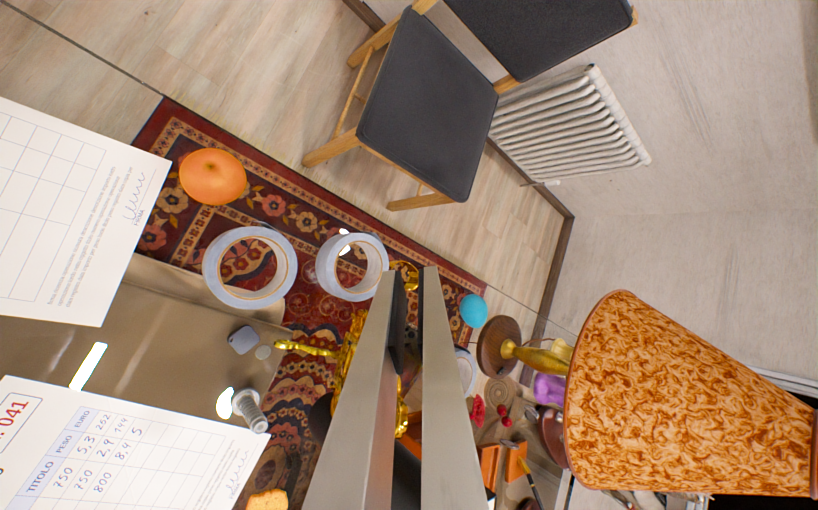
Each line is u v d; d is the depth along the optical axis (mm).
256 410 433
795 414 408
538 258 2233
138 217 398
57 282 359
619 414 464
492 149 1930
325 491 63
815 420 400
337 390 488
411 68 974
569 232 2333
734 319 1530
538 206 2221
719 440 418
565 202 2232
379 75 933
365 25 1420
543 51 999
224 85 1109
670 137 1420
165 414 418
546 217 2281
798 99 1092
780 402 420
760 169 1408
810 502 1173
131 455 399
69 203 363
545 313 2198
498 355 765
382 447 77
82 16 904
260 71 1175
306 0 1267
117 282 387
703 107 1238
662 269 1829
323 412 503
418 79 992
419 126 998
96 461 381
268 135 1195
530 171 1813
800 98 1087
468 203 1819
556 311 2162
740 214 1685
